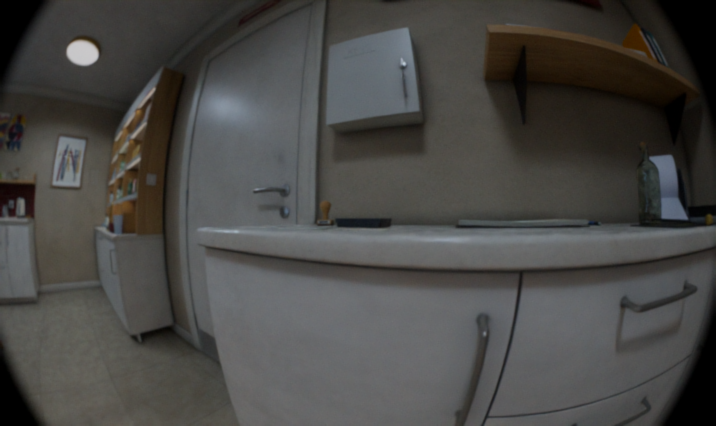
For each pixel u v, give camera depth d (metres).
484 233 0.273
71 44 0.536
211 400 0.811
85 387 0.407
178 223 1.327
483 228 0.412
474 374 0.201
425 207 0.707
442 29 0.663
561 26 0.446
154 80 1.272
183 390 0.813
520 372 0.208
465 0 0.610
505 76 0.553
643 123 0.324
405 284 0.278
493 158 0.619
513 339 0.219
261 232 0.358
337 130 0.790
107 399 0.452
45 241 1.051
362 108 0.687
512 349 0.218
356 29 0.807
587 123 0.464
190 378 0.935
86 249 1.676
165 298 1.380
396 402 0.276
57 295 1.060
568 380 0.172
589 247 0.172
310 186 0.850
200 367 1.070
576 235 0.185
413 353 0.271
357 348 0.303
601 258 0.163
